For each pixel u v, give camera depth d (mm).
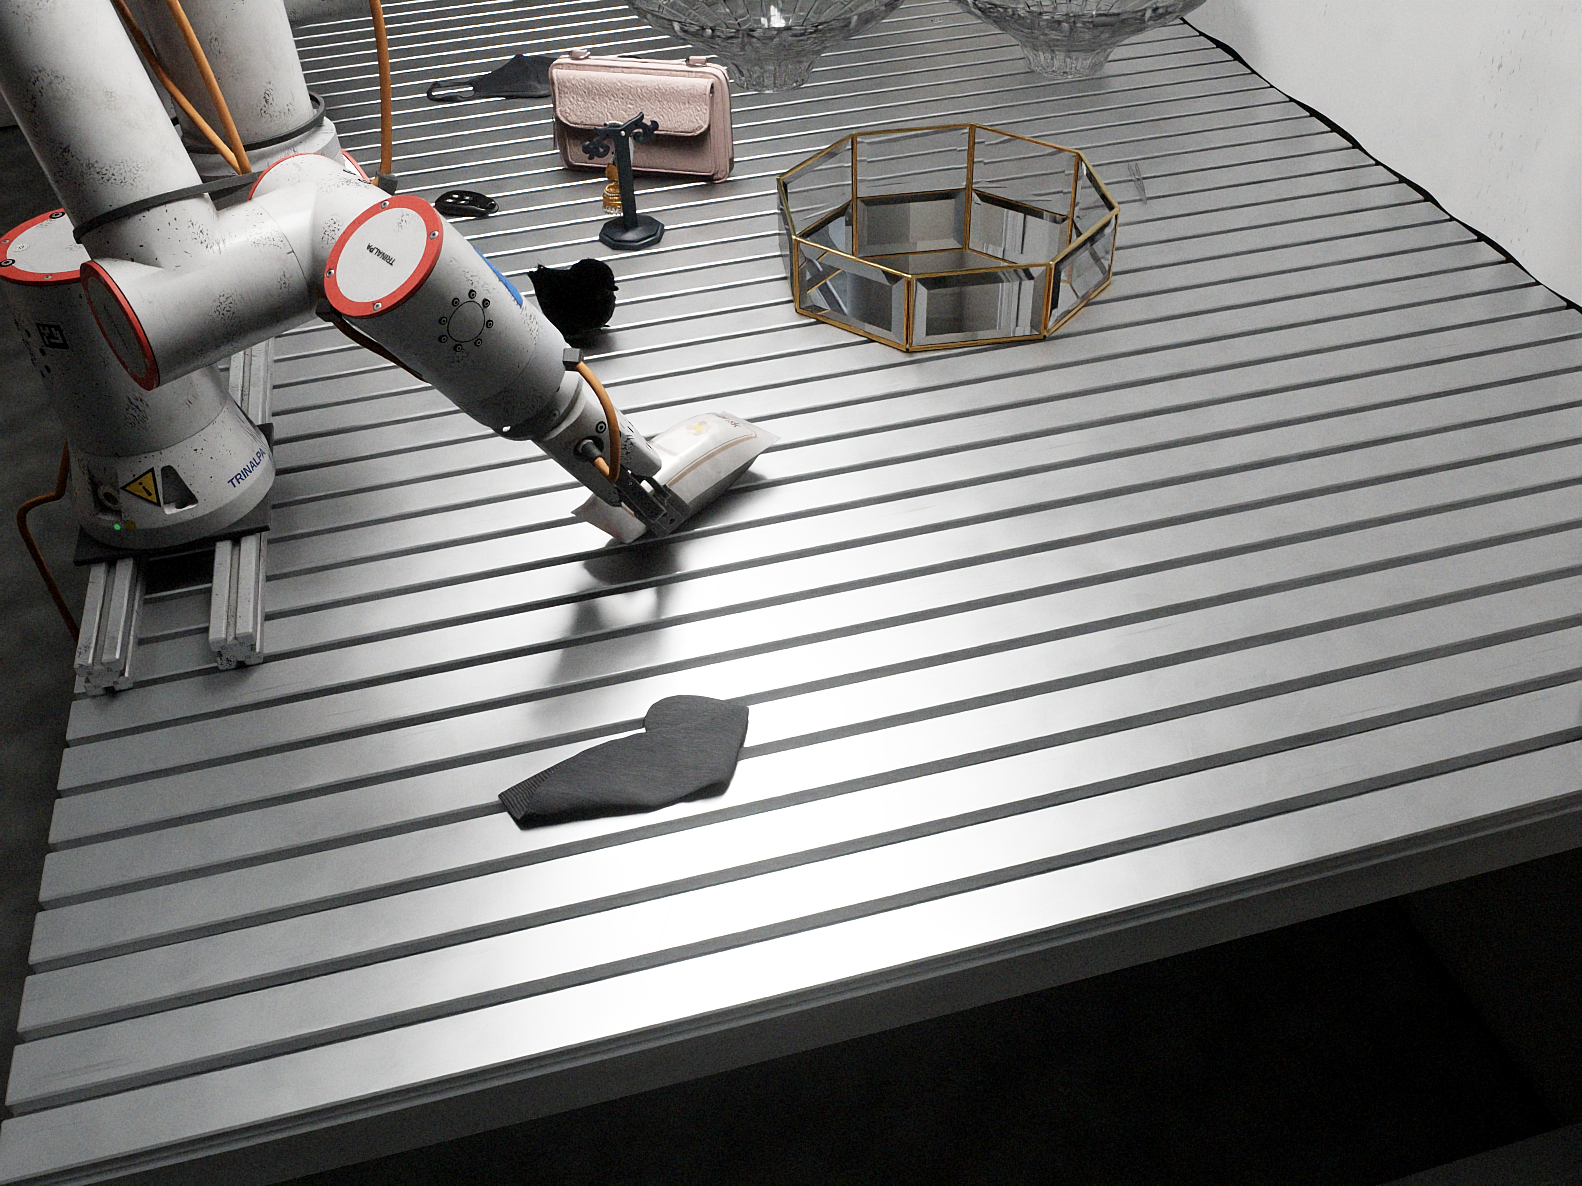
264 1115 721
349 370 1264
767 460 1137
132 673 968
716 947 800
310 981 782
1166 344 1250
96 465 994
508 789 880
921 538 1056
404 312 770
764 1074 1721
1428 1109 1653
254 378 1202
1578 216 1249
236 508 1038
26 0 736
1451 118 1398
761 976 775
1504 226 1354
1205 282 1331
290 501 1122
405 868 839
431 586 1041
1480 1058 1699
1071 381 1208
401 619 1008
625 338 1287
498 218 1480
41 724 2217
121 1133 716
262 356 1230
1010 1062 1721
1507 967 1657
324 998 773
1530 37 1266
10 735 2200
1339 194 1457
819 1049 1744
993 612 991
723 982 773
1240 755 890
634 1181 1624
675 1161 1641
